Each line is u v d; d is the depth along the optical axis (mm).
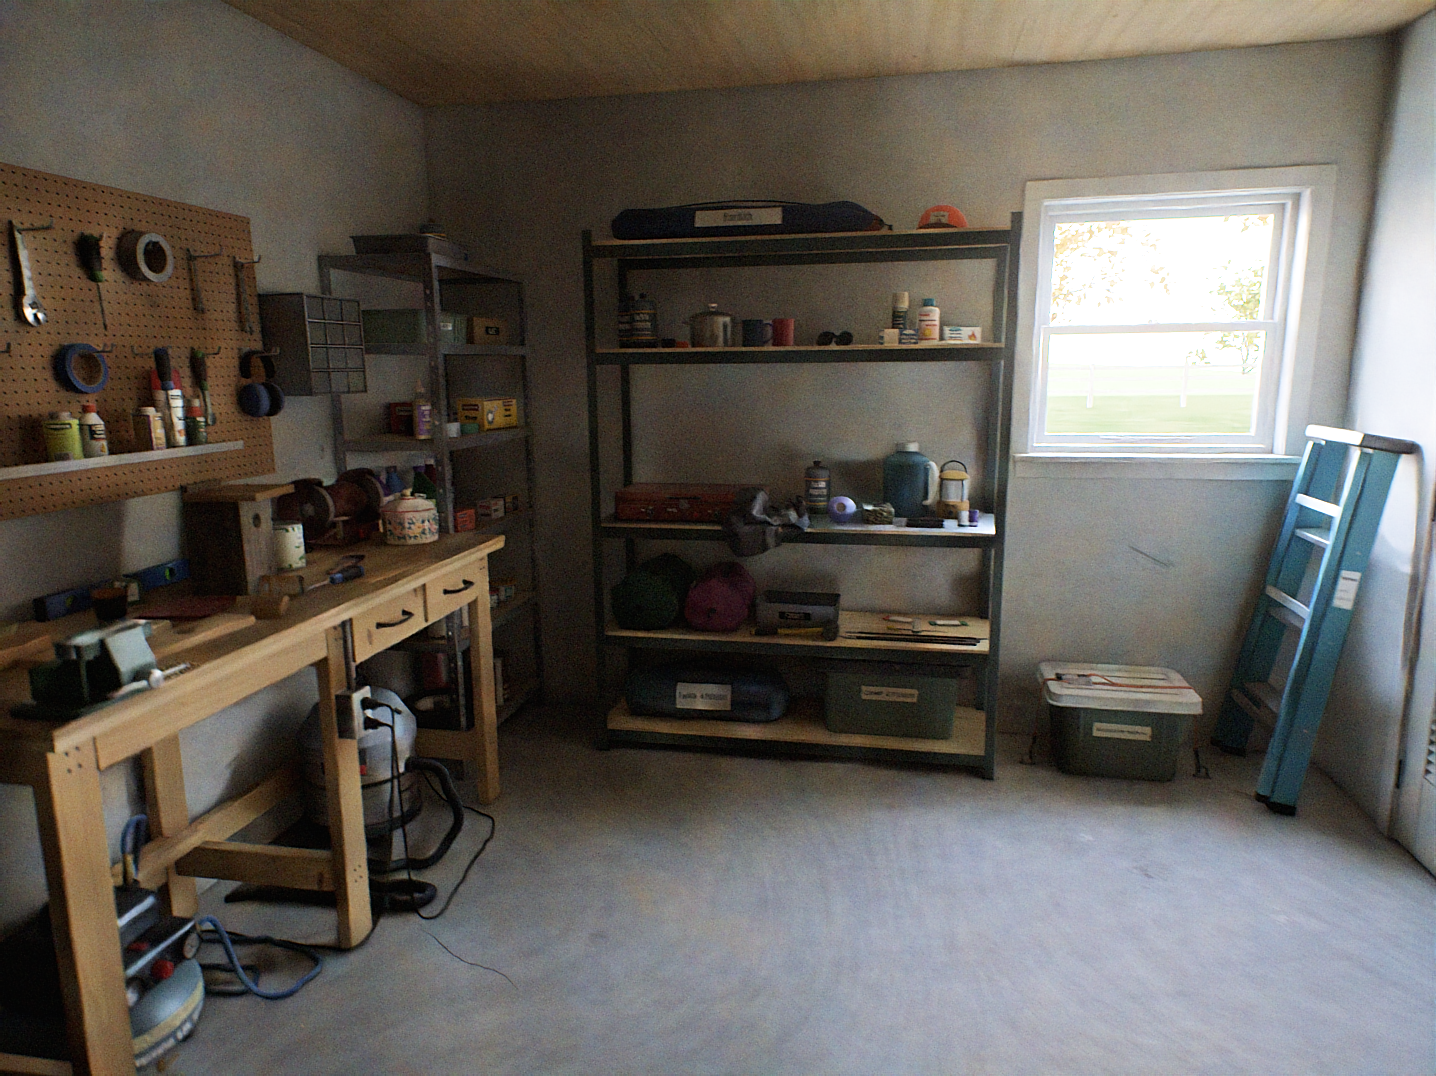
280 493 2360
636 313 3441
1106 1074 1970
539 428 3902
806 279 3577
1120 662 3612
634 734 3575
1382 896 2613
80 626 2066
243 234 2732
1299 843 2891
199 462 2585
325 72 3130
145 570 2378
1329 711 3355
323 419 3160
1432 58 2853
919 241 3043
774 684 3559
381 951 2397
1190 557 3491
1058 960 2336
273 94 2881
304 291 3045
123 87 2343
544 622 4063
